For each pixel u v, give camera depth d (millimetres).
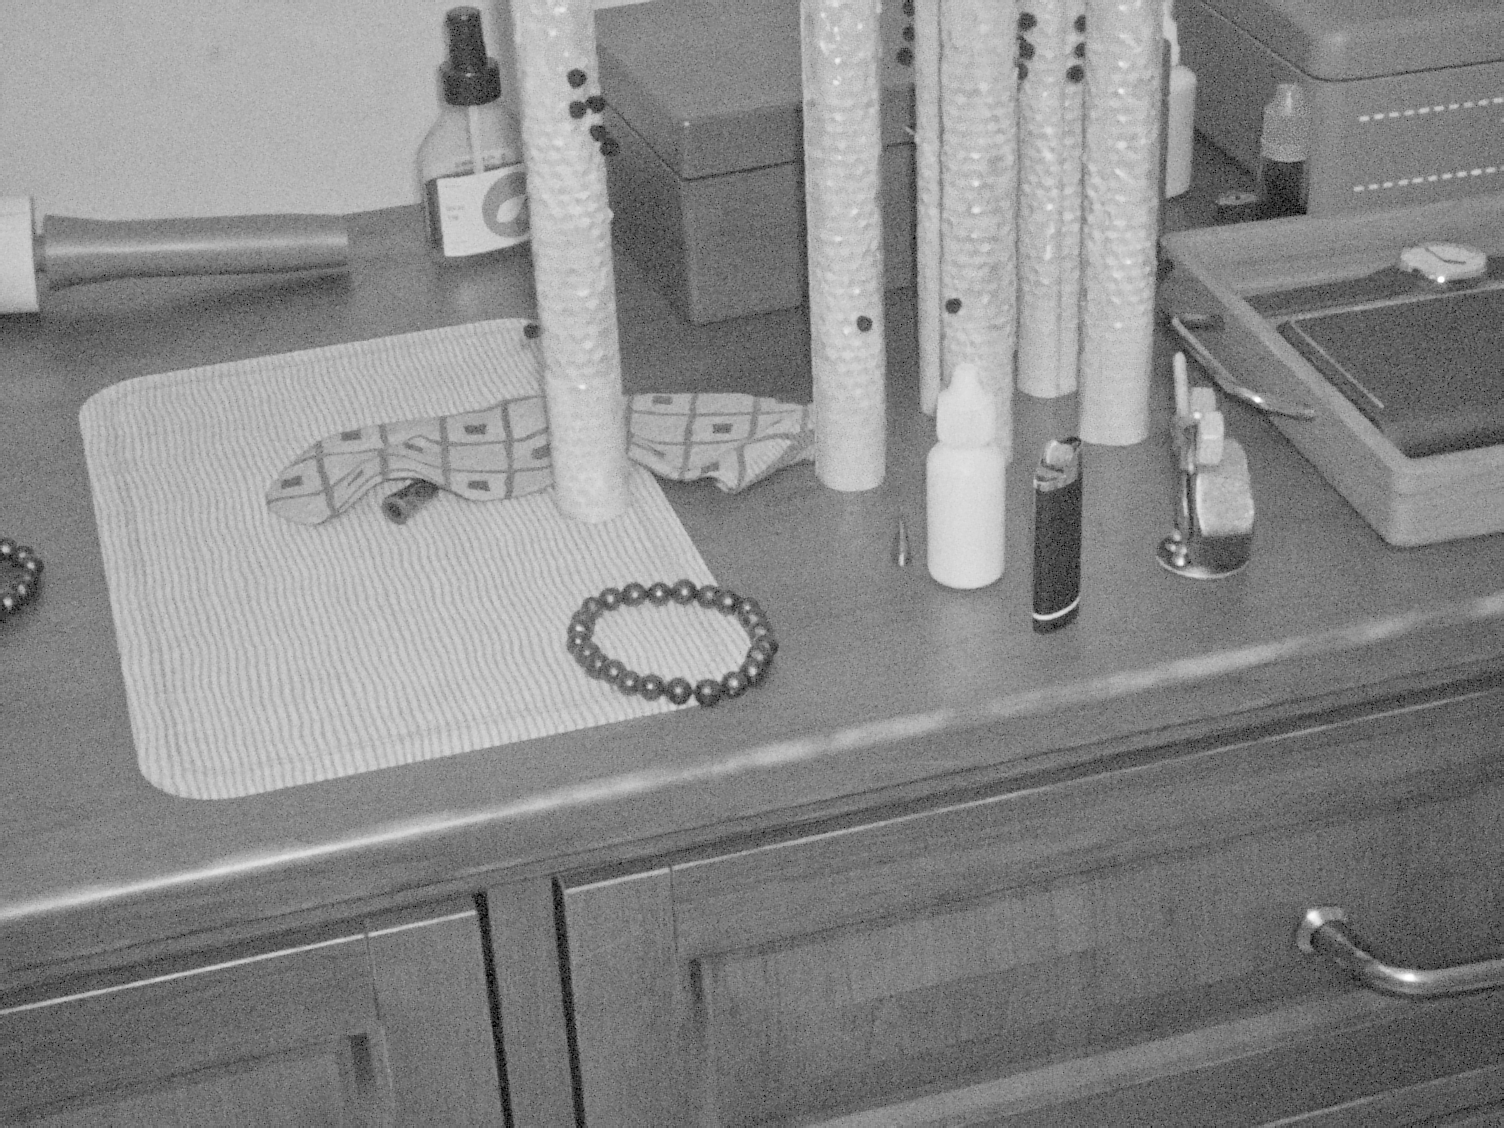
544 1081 811
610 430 862
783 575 844
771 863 794
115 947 720
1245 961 876
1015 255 966
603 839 751
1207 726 812
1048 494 780
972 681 783
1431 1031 919
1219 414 806
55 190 1124
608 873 783
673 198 1000
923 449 917
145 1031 755
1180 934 861
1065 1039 875
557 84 798
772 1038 832
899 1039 846
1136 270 881
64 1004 742
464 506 889
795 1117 858
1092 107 857
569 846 749
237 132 1136
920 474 901
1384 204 1019
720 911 797
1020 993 852
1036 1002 856
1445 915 895
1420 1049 922
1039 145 901
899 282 1037
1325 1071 913
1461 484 832
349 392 972
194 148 1134
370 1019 777
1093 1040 881
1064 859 829
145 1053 759
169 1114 779
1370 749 846
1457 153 1076
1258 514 866
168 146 1130
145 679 799
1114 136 857
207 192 1145
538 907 778
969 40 822
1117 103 851
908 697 777
